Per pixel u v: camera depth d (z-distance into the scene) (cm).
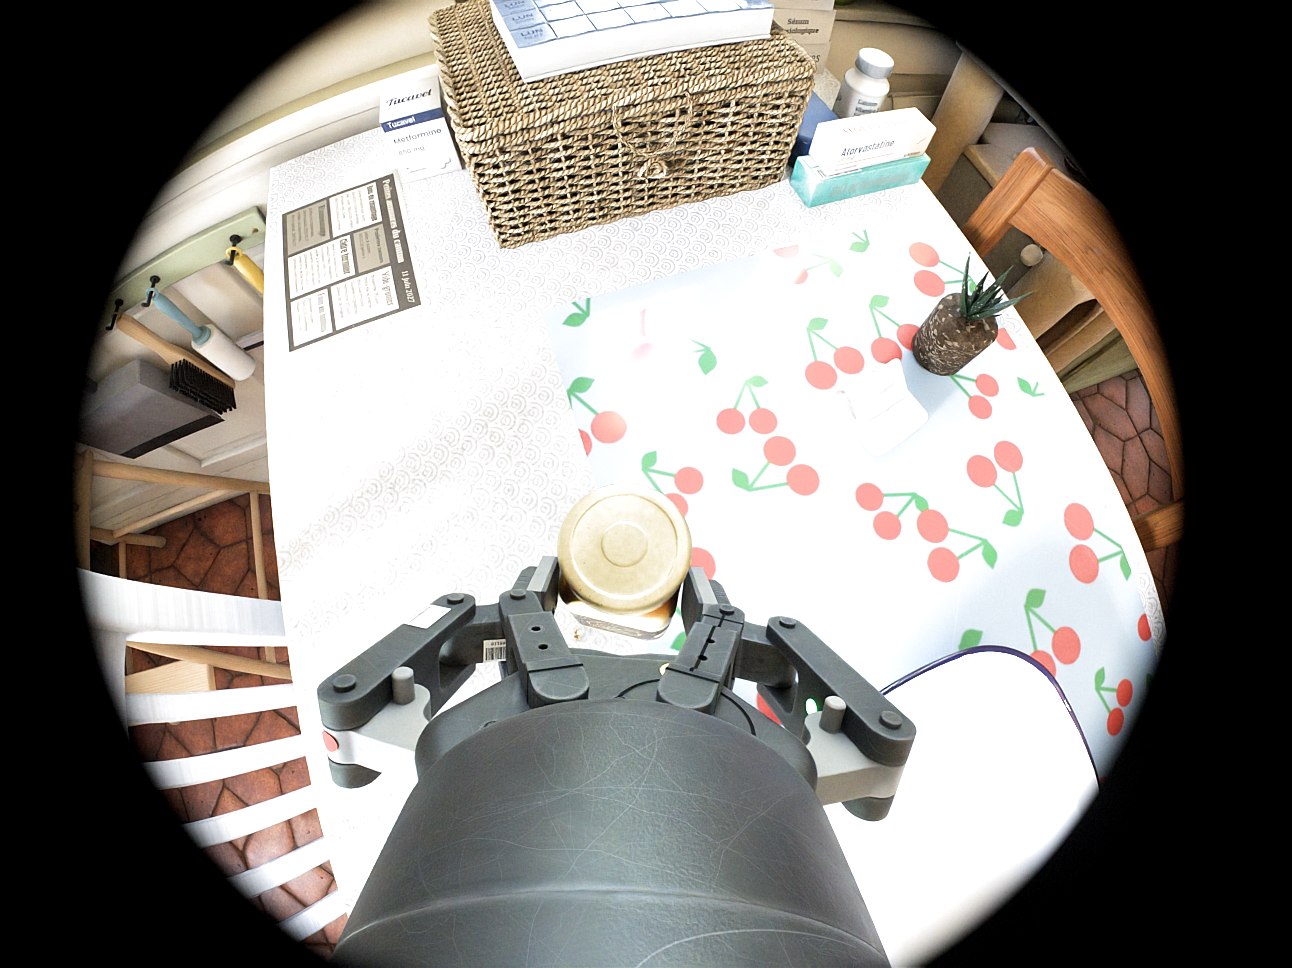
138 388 66.2
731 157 42.7
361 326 42.9
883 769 10.0
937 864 29.2
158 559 115.0
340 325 43.0
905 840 29.8
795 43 36.5
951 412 39.5
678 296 43.3
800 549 36.3
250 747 35.2
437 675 12.9
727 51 36.6
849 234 45.4
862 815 10.4
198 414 80.8
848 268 44.1
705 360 41.2
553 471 38.5
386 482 38.4
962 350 36.4
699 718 6.7
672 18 33.3
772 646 14.6
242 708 35.3
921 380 40.5
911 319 42.4
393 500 38.0
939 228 45.9
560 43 32.8
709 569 35.9
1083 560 35.4
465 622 14.2
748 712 10.8
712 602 16.3
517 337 42.3
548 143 36.1
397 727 10.1
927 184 76.1
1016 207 42.8
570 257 44.9
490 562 36.4
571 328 42.4
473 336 42.4
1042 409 39.6
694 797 5.2
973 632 34.1
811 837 5.5
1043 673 27.2
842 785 9.9
